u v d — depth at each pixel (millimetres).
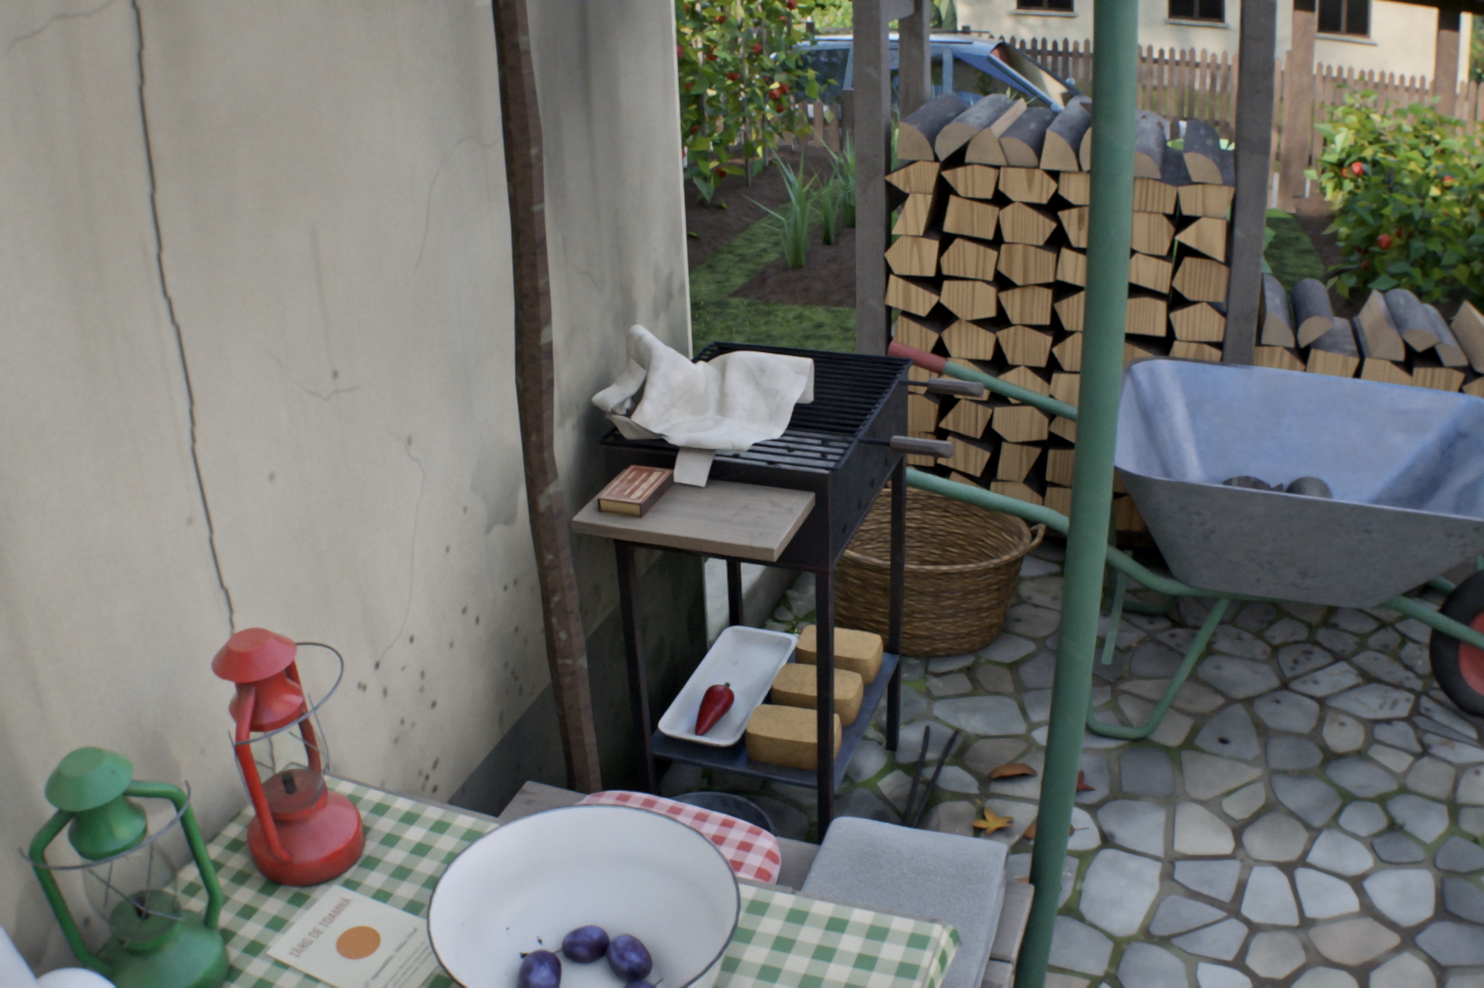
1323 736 2398
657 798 1609
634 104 1949
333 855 1096
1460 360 2595
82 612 1022
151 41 999
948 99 3097
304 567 1332
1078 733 1385
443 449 1573
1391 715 2438
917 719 2562
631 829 1043
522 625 1825
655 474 1778
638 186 2005
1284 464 2578
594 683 2080
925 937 1026
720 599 2740
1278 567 2207
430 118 1440
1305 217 5931
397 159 1392
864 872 1444
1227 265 2656
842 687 2164
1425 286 3870
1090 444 1230
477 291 1599
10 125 868
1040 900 1499
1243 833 2165
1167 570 3044
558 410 1852
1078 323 2809
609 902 1046
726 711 2180
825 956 1013
